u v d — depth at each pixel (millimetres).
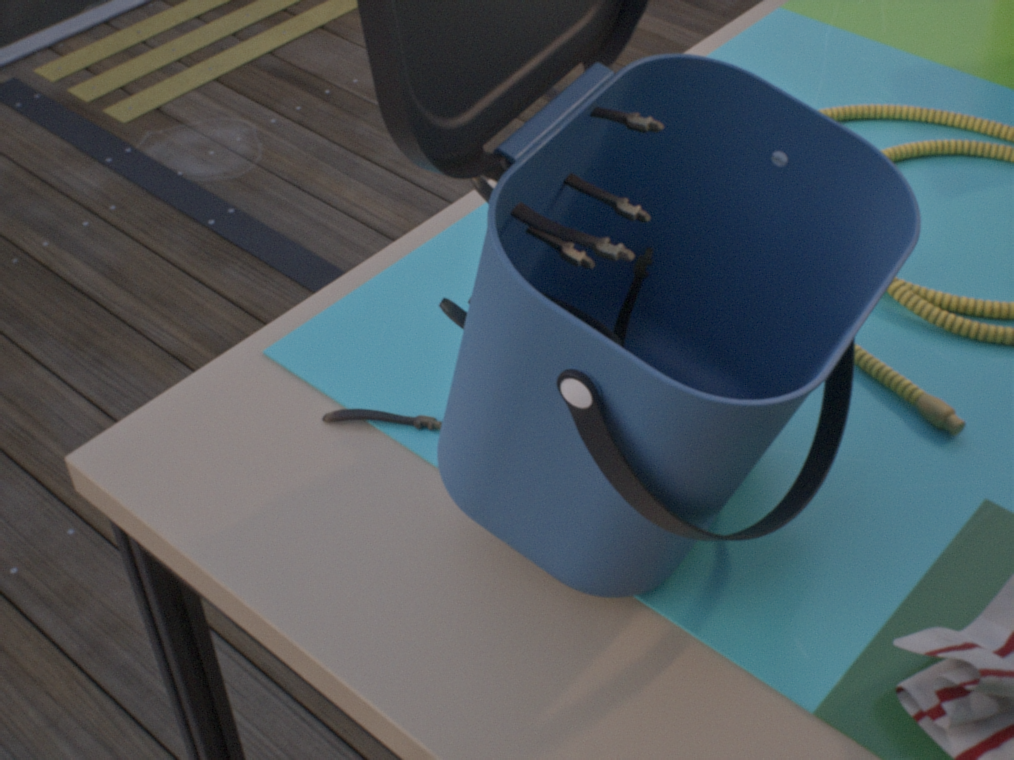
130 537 823
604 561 658
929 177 995
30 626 1641
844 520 745
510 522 679
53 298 2122
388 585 718
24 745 1516
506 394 610
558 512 647
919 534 736
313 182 2355
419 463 786
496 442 640
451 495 704
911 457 780
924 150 1009
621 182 738
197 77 2630
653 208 758
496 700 663
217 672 952
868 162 670
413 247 944
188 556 736
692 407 545
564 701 662
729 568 720
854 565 721
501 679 673
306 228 2253
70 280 2160
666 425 559
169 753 1527
